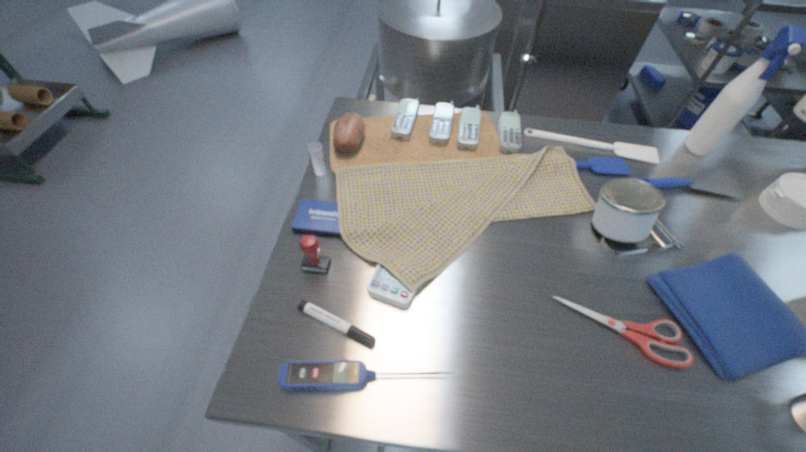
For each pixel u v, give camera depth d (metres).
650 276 0.644
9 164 1.968
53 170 1.952
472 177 0.780
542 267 0.654
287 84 2.496
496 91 1.209
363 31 2.980
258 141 2.139
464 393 0.523
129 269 1.609
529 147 0.849
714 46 1.731
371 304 0.601
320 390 0.520
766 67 0.697
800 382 0.546
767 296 0.586
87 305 1.503
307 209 0.697
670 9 2.205
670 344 0.576
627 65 1.680
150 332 1.444
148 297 1.532
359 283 0.624
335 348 0.556
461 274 0.640
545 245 0.683
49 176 1.925
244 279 1.596
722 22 2.008
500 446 0.485
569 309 0.606
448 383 0.531
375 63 1.291
